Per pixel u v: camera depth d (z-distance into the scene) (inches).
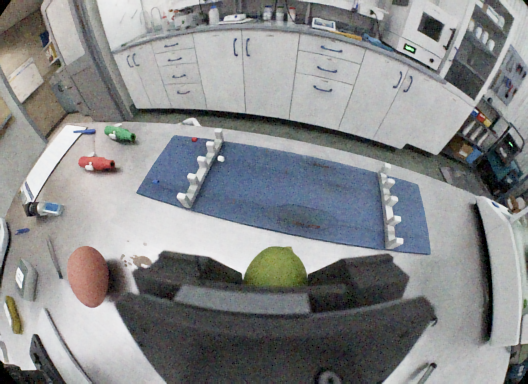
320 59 39.14
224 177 9.59
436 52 26.67
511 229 4.48
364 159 10.94
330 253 7.67
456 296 5.64
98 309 5.20
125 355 4.26
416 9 19.95
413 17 22.30
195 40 39.23
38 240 6.16
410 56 32.29
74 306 4.81
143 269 2.14
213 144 9.61
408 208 8.81
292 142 11.43
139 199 8.82
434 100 35.37
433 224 8.36
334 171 10.05
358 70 38.43
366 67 36.89
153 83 53.85
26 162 21.29
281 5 41.48
